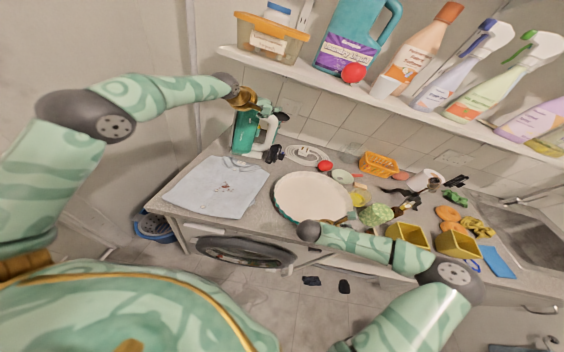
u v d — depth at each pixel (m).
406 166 0.989
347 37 0.482
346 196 0.681
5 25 0.369
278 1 0.535
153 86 0.217
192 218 0.497
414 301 0.220
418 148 0.883
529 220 1.047
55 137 0.170
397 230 0.565
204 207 0.507
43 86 0.461
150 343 0.149
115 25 0.552
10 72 0.401
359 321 1.145
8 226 0.165
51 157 0.171
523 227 1.072
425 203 0.836
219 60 0.689
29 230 0.176
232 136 0.640
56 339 0.131
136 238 1.141
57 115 0.167
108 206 0.841
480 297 0.217
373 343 0.195
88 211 0.733
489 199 1.035
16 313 0.133
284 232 0.532
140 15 0.608
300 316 1.080
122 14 0.557
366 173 0.884
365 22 0.452
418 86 0.667
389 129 0.821
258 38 0.443
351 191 0.695
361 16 0.445
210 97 0.303
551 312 0.889
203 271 1.111
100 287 0.158
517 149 0.554
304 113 0.814
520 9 0.484
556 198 1.029
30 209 0.172
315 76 0.495
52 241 0.202
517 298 0.879
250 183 0.617
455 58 0.577
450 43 0.559
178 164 1.276
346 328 1.099
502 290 0.798
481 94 0.494
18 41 0.393
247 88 0.397
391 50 0.593
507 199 1.012
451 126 0.524
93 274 0.173
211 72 0.729
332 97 0.739
